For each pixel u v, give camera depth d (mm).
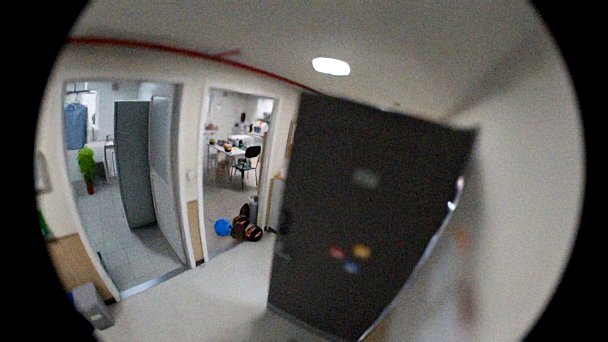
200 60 1271
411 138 823
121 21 443
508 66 346
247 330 1281
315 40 854
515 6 139
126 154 1682
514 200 271
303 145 1079
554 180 141
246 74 1740
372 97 2367
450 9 300
